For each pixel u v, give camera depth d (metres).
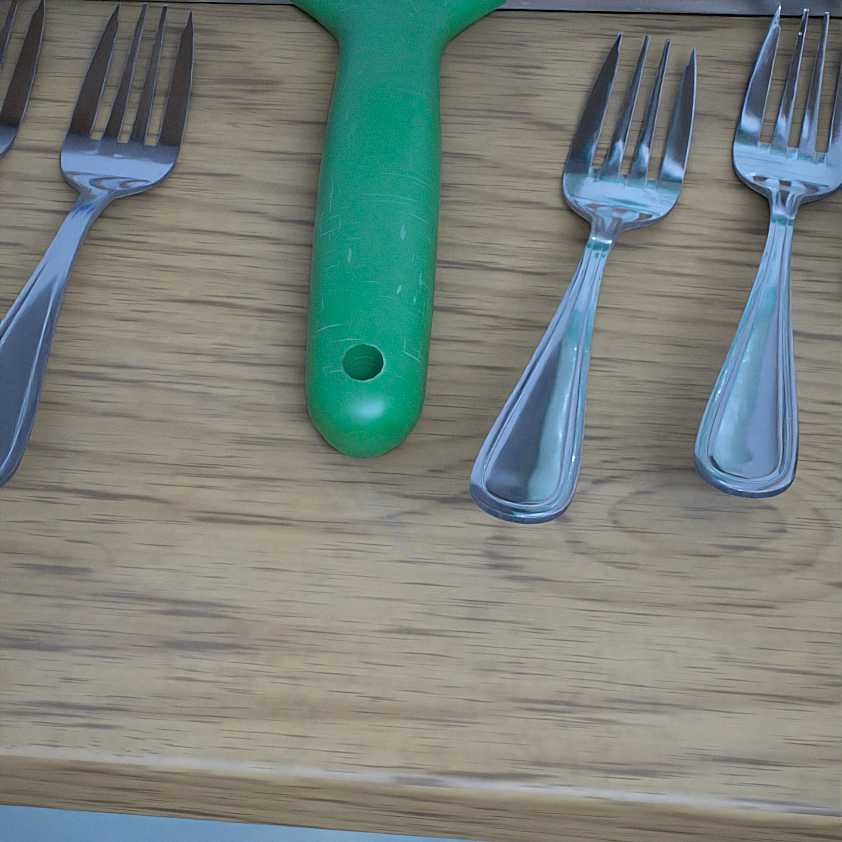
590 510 0.483
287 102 0.551
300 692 0.458
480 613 0.469
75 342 0.509
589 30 0.565
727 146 0.543
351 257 0.493
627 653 0.463
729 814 0.446
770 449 0.444
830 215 0.530
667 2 0.560
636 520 0.482
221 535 0.480
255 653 0.464
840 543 0.479
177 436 0.495
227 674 0.461
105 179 0.530
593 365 0.506
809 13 0.561
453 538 0.479
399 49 0.533
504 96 0.552
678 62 0.559
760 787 0.446
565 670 0.461
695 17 0.568
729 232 0.528
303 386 0.502
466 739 0.452
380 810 0.458
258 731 0.453
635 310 0.514
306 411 0.498
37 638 0.466
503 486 0.434
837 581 0.473
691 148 0.543
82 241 0.503
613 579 0.474
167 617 0.469
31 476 0.489
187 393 0.501
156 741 0.452
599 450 0.492
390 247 0.494
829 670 0.461
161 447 0.493
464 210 0.531
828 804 0.444
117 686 0.459
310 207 0.532
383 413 0.475
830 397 0.500
